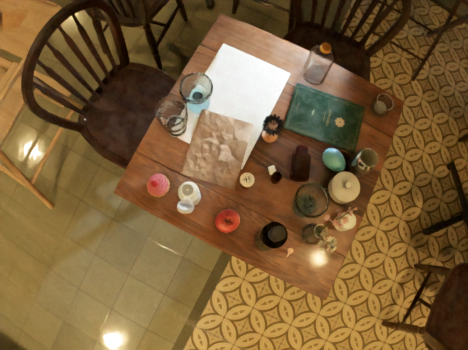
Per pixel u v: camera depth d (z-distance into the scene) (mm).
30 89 1104
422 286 1617
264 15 2089
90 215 1846
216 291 1783
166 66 2012
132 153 1447
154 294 1775
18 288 1758
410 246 1834
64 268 1789
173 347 1723
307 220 1104
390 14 2121
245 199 1114
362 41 1502
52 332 1718
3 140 1344
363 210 1112
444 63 2061
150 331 1737
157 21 1874
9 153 1906
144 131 1465
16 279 1768
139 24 1582
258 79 1189
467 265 1373
